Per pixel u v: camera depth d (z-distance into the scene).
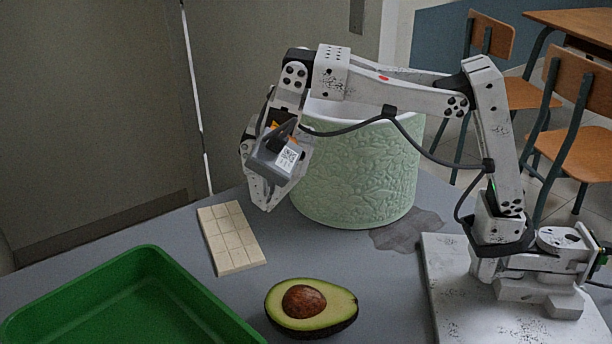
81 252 0.565
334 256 0.550
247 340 0.403
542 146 1.492
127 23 1.450
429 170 2.087
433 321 0.454
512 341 0.424
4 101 1.336
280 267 0.535
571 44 1.970
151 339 0.446
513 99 1.838
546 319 0.445
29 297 0.501
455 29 2.497
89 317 0.470
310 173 0.573
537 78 3.103
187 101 1.683
